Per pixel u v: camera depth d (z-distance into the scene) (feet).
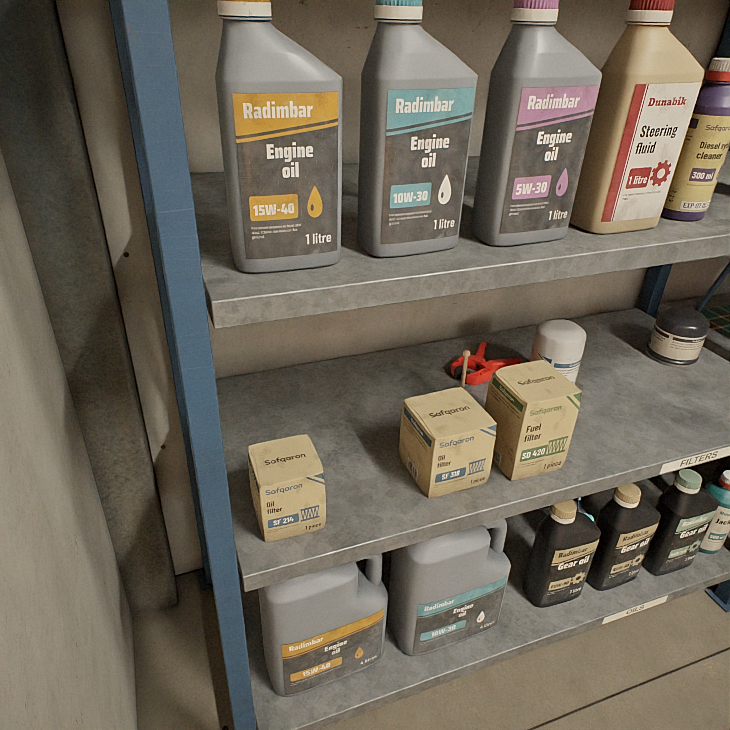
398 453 2.959
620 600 3.701
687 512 3.574
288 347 3.613
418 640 3.253
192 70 2.696
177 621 3.951
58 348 2.882
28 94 2.339
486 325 4.090
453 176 1.933
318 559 2.413
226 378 3.491
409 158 1.840
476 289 2.000
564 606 3.651
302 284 1.804
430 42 1.722
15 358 2.004
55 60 2.315
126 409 3.176
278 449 2.478
